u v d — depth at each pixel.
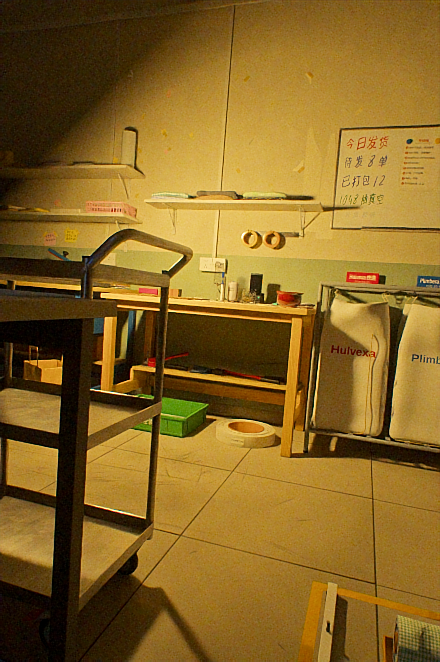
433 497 1.924
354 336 2.307
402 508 1.797
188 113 2.940
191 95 2.927
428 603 1.222
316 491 1.895
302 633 1.076
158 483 1.854
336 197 2.676
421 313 2.169
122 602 1.135
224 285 2.751
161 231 3.043
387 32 2.555
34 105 3.294
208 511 1.646
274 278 2.827
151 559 1.326
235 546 1.428
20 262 0.895
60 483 0.788
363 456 2.382
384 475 2.135
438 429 2.209
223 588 1.219
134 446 2.269
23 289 2.603
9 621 1.042
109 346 2.553
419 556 1.454
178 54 2.938
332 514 1.698
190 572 1.278
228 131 2.865
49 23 3.196
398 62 2.546
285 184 2.775
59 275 0.869
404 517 1.720
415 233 2.568
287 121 2.750
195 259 2.980
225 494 1.799
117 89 3.085
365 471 2.167
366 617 1.148
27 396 1.270
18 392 1.308
